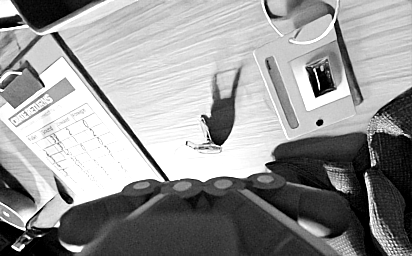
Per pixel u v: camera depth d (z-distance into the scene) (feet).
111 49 0.698
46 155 1.170
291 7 0.492
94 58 0.738
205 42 0.593
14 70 0.837
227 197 0.249
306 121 0.577
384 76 0.509
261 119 0.668
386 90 0.523
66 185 1.296
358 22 0.469
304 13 0.490
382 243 0.525
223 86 0.648
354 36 0.485
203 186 0.281
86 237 0.238
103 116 0.861
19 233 12.061
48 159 1.187
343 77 0.525
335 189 0.669
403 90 0.512
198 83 0.668
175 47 0.628
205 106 0.705
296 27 0.509
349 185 0.631
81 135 0.975
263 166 0.767
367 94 0.540
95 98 0.823
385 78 0.510
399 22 0.449
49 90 0.876
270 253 0.173
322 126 0.580
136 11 0.606
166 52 0.645
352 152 0.636
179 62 0.649
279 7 0.499
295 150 0.691
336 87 0.533
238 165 0.801
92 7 0.459
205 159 0.836
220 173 0.853
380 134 0.570
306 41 0.498
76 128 0.958
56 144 1.079
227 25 0.553
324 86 0.529
